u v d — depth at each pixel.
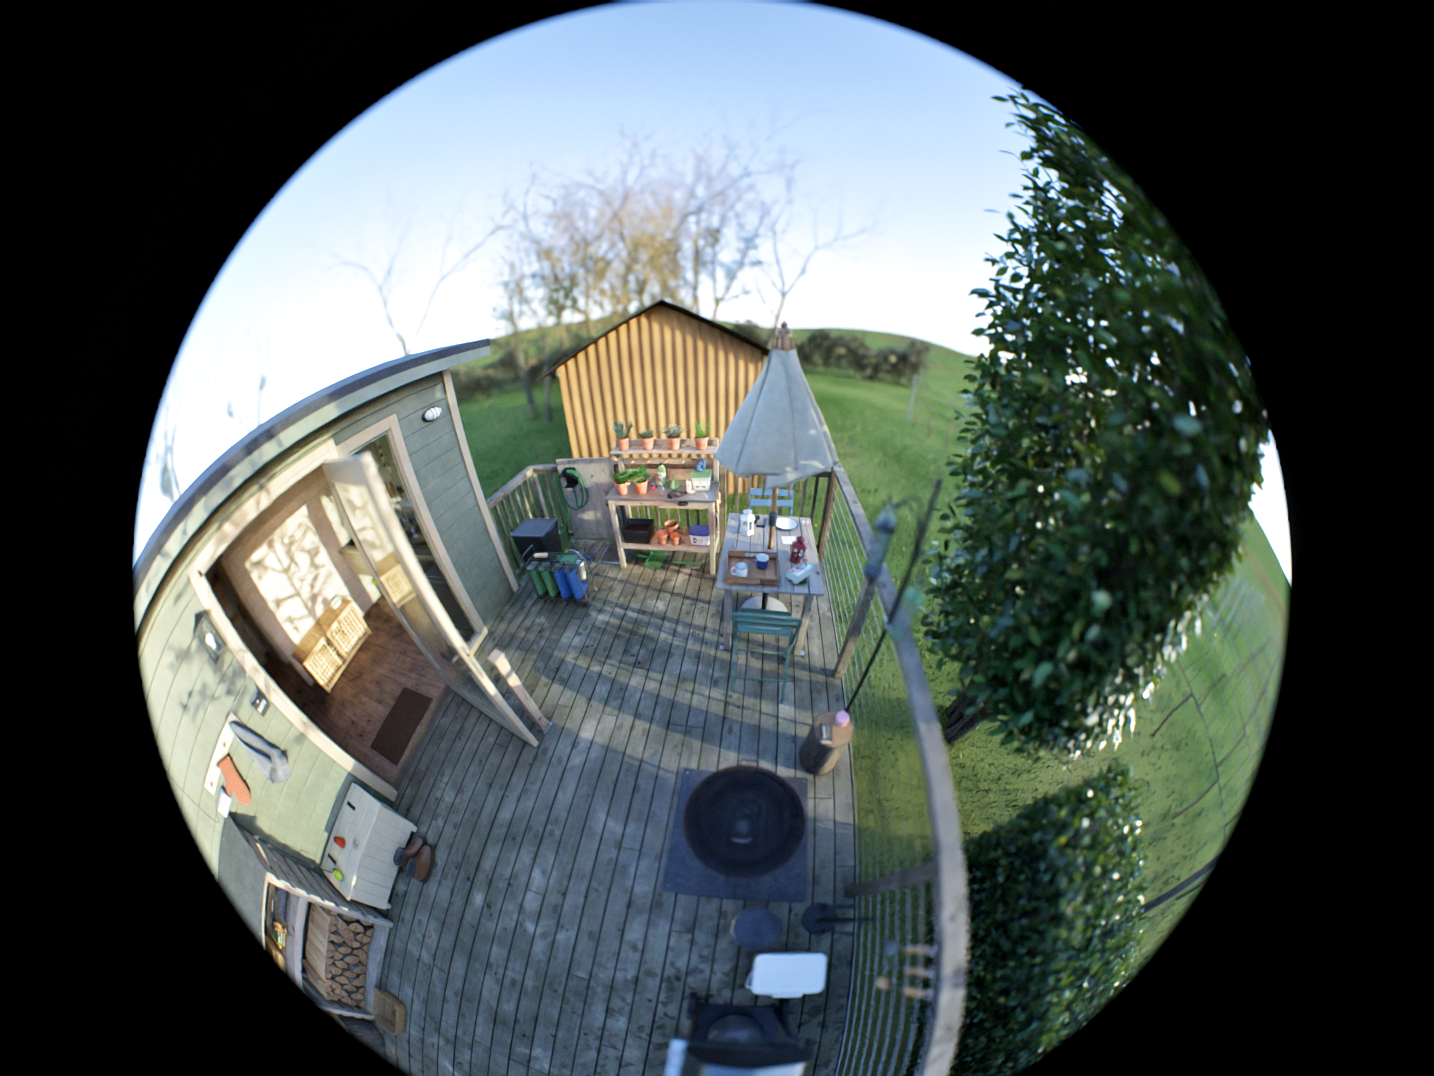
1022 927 0.572
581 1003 0.865
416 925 0.951
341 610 2.489
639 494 3.220
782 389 1.880
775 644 2.911
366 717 2.112
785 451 2.069
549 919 1.273
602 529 3.947
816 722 1.905
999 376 1.236
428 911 1.073
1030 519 1.412
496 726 2.270
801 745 2.209
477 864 1.450
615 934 1.260
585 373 3.684
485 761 2.037
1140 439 0.480
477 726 2.249
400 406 1.704
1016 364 0.994
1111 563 0.759
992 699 1.285
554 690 2.559
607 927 1.289
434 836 1.515
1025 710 1.160
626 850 1.676
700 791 1.641
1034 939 0.459
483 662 2.737
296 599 2.077
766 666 2.741
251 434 0.653
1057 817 0.682
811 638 2.948
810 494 5.066
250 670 0.670
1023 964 0.370
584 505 3.728
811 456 2.095
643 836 1.760
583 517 3.872
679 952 1.199
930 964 0.902
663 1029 0.786
